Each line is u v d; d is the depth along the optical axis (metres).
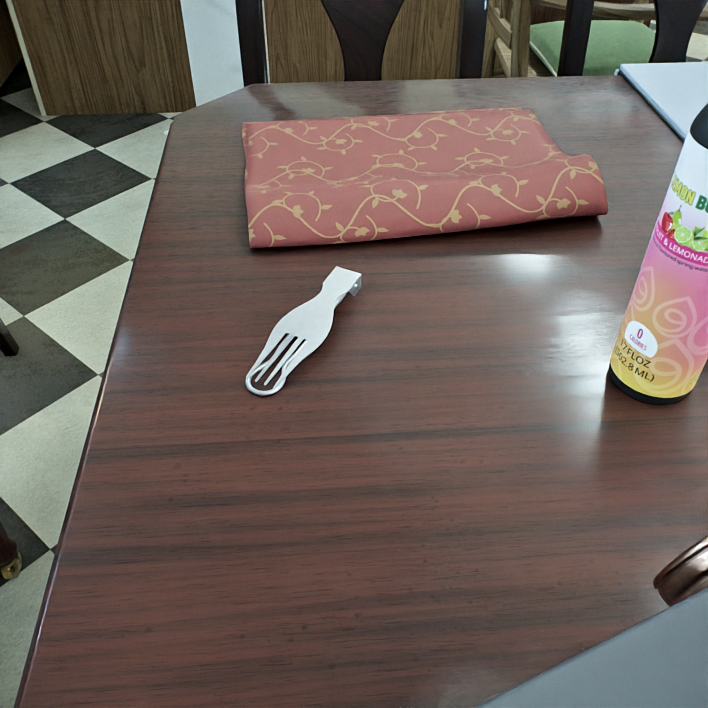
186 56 2.386
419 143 0.685
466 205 0.570
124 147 2.315
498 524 0.374
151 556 0.359
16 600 1.145
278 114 0.747
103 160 2.248
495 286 0.528
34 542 1.224
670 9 1.273
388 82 0.813
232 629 0.331
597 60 1.602
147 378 0.453
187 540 0.366
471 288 0.526
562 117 0.747
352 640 0.327
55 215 2.005
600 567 0.356
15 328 1.642
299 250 0.561
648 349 0.414
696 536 0.370
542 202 0.571
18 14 2.257
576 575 0.353
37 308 1.697
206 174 0.650
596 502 0.385
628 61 1.606
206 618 0.335
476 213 0.568
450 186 0.582
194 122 0.731
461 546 0.364
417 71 2.483
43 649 0.323
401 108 0.760
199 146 0.691
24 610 1.132
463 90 0.797
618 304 0.513
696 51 3.005
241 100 0.772
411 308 0.508
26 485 1.313
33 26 2.285
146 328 0.489
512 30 1.535
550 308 0.509
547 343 0.481
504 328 0.492
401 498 0.386
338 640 0.327
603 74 1.601
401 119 0.725
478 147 0.681
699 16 1.388
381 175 0.625
